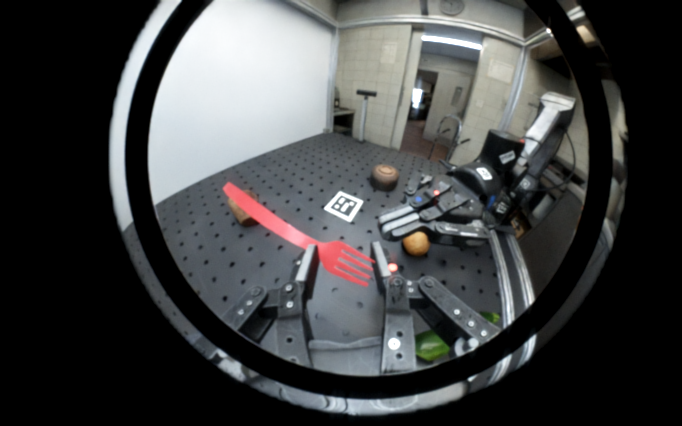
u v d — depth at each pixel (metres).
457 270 0.214
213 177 0.335
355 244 0.267
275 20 0.349
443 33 1.744
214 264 0.133
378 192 0.443
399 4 1.089
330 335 0.105
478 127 1.285
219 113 0.324
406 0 1.033
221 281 0.114
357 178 0.500
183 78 0.167
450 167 0.204
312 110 0.774
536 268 0.342
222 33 0.213
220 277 0.119
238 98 0.373
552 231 0.358
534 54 0.637
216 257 0.146
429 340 0.082
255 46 0.343
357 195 0.416
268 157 0.531
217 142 0.344
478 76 1.085
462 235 0.091
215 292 0.091
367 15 1.302
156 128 0.125
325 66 0.726
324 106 0.860
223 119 0.345
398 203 0.406
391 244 0.276
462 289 0.180
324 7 1.223
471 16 0.829
